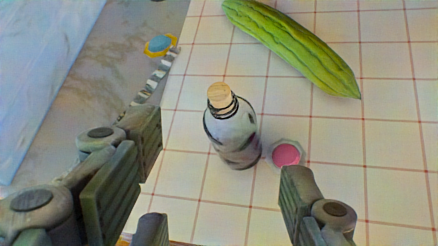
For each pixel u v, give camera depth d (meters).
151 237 0.130
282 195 0.134
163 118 0.316
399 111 0.267
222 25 0.360
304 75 0.285
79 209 0.074
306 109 0.287
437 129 0.253
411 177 0.240
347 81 0.257
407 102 0.269
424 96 0.269
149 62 0.358
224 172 0.275
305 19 0.338
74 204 0.073
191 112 0.312
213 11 0.375
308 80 0.301
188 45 0.356
